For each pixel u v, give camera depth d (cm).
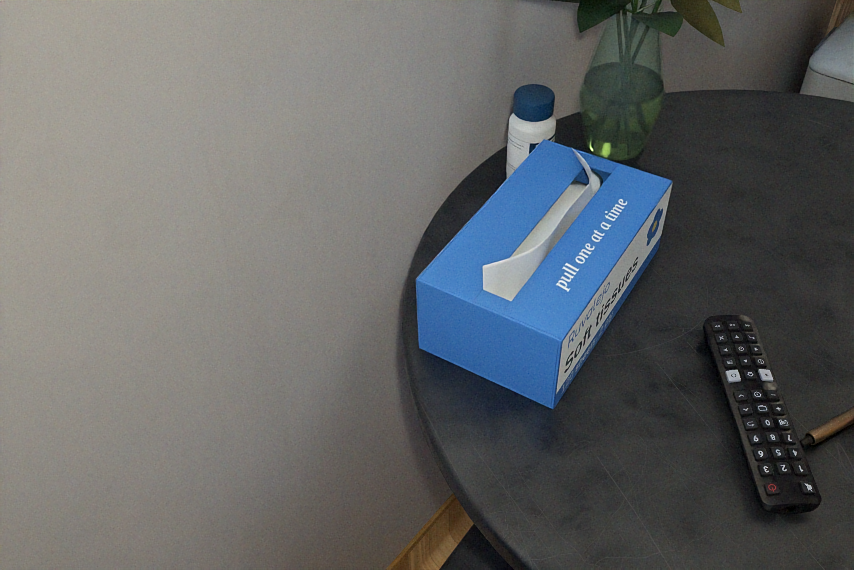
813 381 67.5
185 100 58.0
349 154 75.2
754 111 94.6
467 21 81.1
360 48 70.3
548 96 79.7
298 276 76.8
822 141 90.3
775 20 165.1
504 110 94.2
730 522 58.9
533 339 62.2
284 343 79.5
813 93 180.0
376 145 77.8
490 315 63.3
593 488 61.0
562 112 106.2
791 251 78.3
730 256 78.0
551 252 67.2
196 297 67.2
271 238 71.5
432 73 80.1
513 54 90.6
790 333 71.1
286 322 78.3
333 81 69.4
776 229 80.5
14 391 56.9
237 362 75.0
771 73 179.7
